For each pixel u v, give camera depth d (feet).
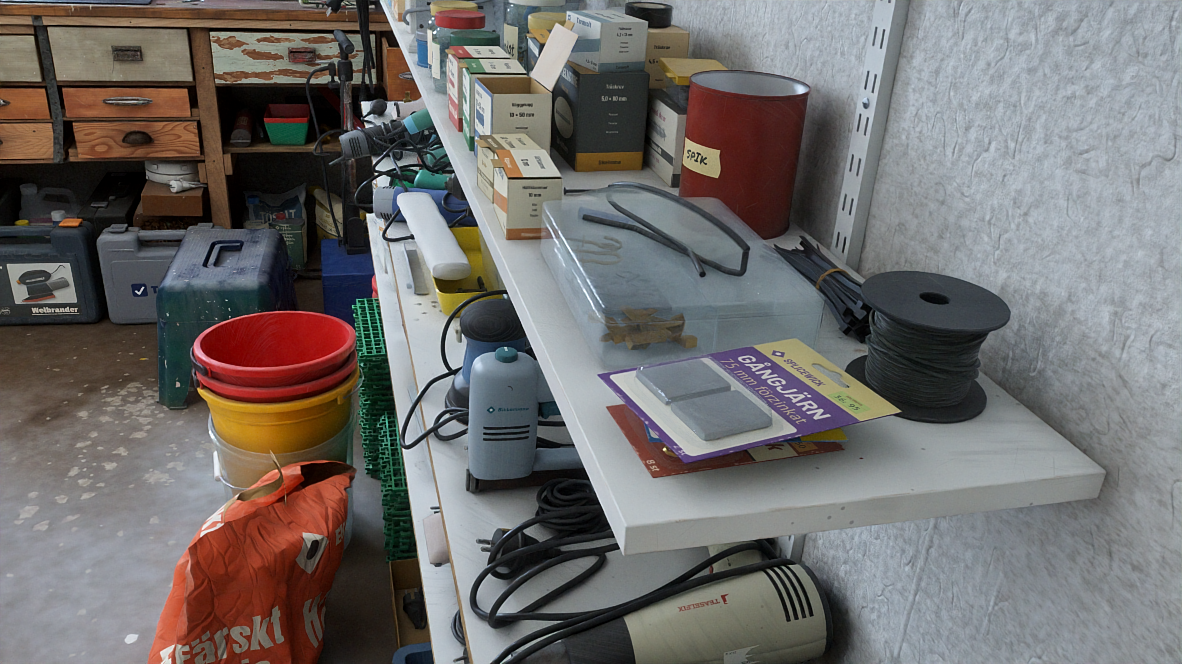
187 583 4.406
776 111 2.501
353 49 8.706
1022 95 1.918
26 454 7.412
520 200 2.503
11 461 7.321
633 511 1.520
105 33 8.936
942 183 2.186
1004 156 1.980
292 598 4.993
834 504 1.575
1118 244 1.706
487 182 2.824
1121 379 1.718
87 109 9.230
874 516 1.610
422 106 7.811
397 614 6.096
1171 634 1.646
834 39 2.607
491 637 2.830
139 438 7.694
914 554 2.385
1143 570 1.696
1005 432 1.805
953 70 2.123
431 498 5.141
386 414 6.976
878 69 2.338
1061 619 1.901
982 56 2.027
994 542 2.085
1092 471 1.702
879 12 2.319
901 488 1.620
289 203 11.091
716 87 2.759
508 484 3.461
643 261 2.467
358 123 10.451
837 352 2.064
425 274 5.192
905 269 2.348
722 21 3.324
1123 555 1.738
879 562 2.547
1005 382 2.019
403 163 6.969
